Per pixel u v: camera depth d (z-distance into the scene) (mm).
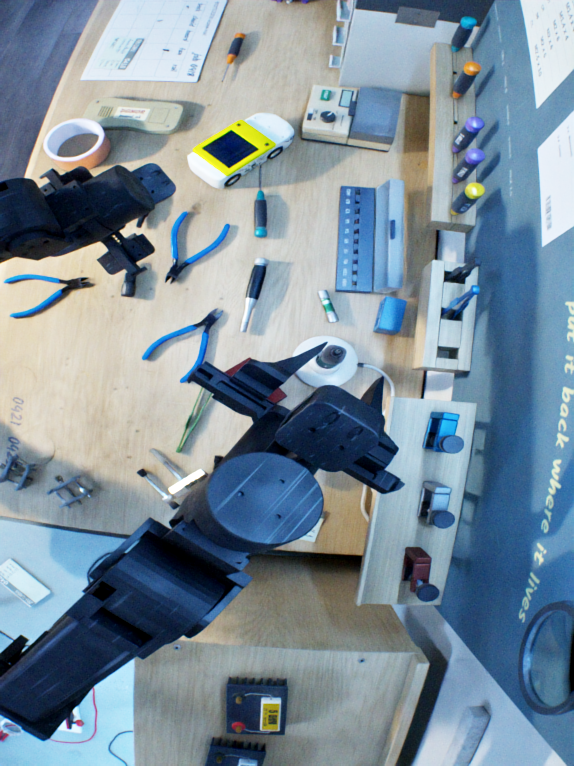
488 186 603
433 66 671
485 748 380
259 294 870
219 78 909
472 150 564
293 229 891
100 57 906
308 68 913
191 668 551
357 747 545
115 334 876
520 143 506
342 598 752
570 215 400
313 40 919
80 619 348
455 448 501
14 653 464
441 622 600
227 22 920
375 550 564
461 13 641
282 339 879
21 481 837
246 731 524
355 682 553
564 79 396
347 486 865
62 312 877
